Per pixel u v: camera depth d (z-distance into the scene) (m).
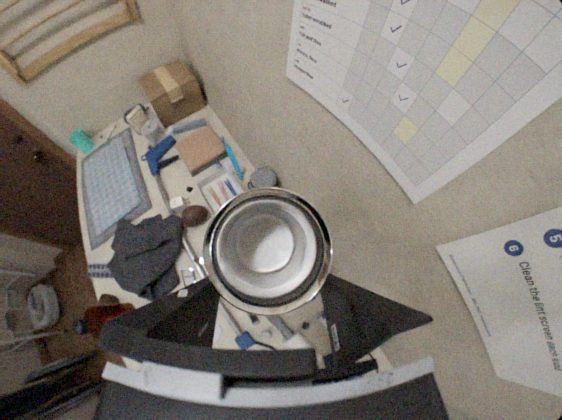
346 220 0.289
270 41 0.196
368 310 0.064
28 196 0.637
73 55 0.337
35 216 0.750
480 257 0.106
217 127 0.663
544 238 0.056
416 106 0.107
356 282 0.370
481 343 0.121
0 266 0.597
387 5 0.075
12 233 0.639
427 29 0.067
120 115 0.663
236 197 0.125
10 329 0.592
